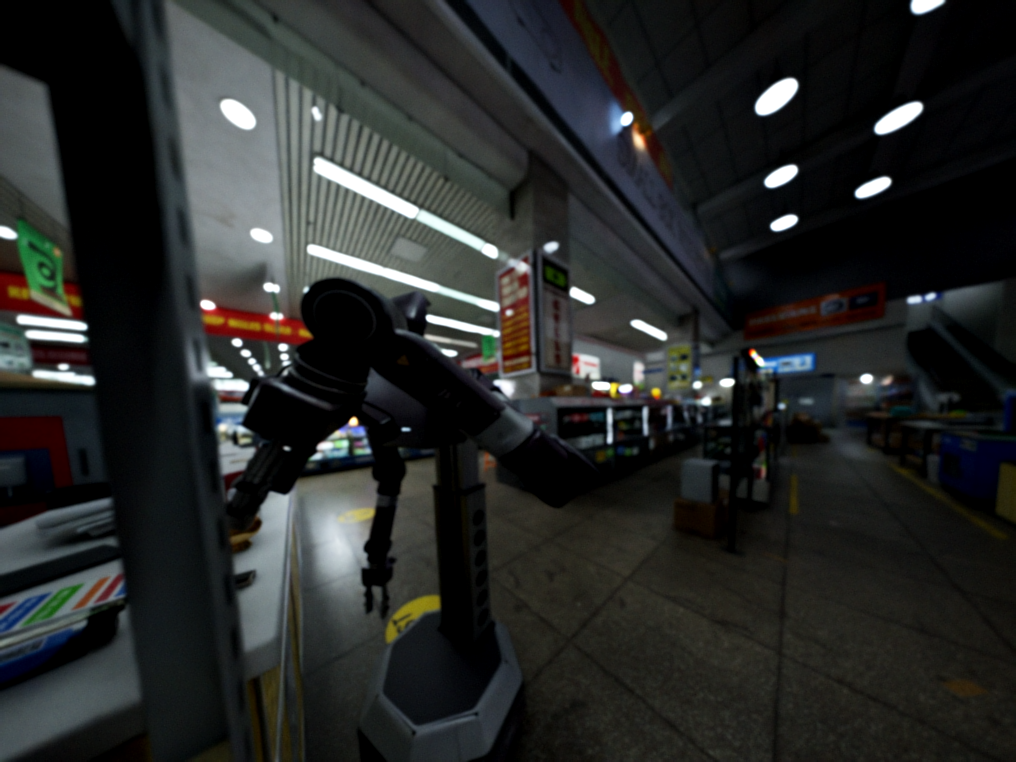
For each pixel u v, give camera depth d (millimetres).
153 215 127
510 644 897
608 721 803
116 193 120
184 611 138
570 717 817
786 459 4422
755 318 10699
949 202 7471
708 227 9008
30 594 335
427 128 2637
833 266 9127
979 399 6584
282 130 2615
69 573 374
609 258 5029
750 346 10928
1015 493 1954
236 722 129
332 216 3793
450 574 871
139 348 126
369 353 211
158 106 109
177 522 135
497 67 2369
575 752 733
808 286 9596
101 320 119
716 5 3999
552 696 878
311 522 2382
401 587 1453
